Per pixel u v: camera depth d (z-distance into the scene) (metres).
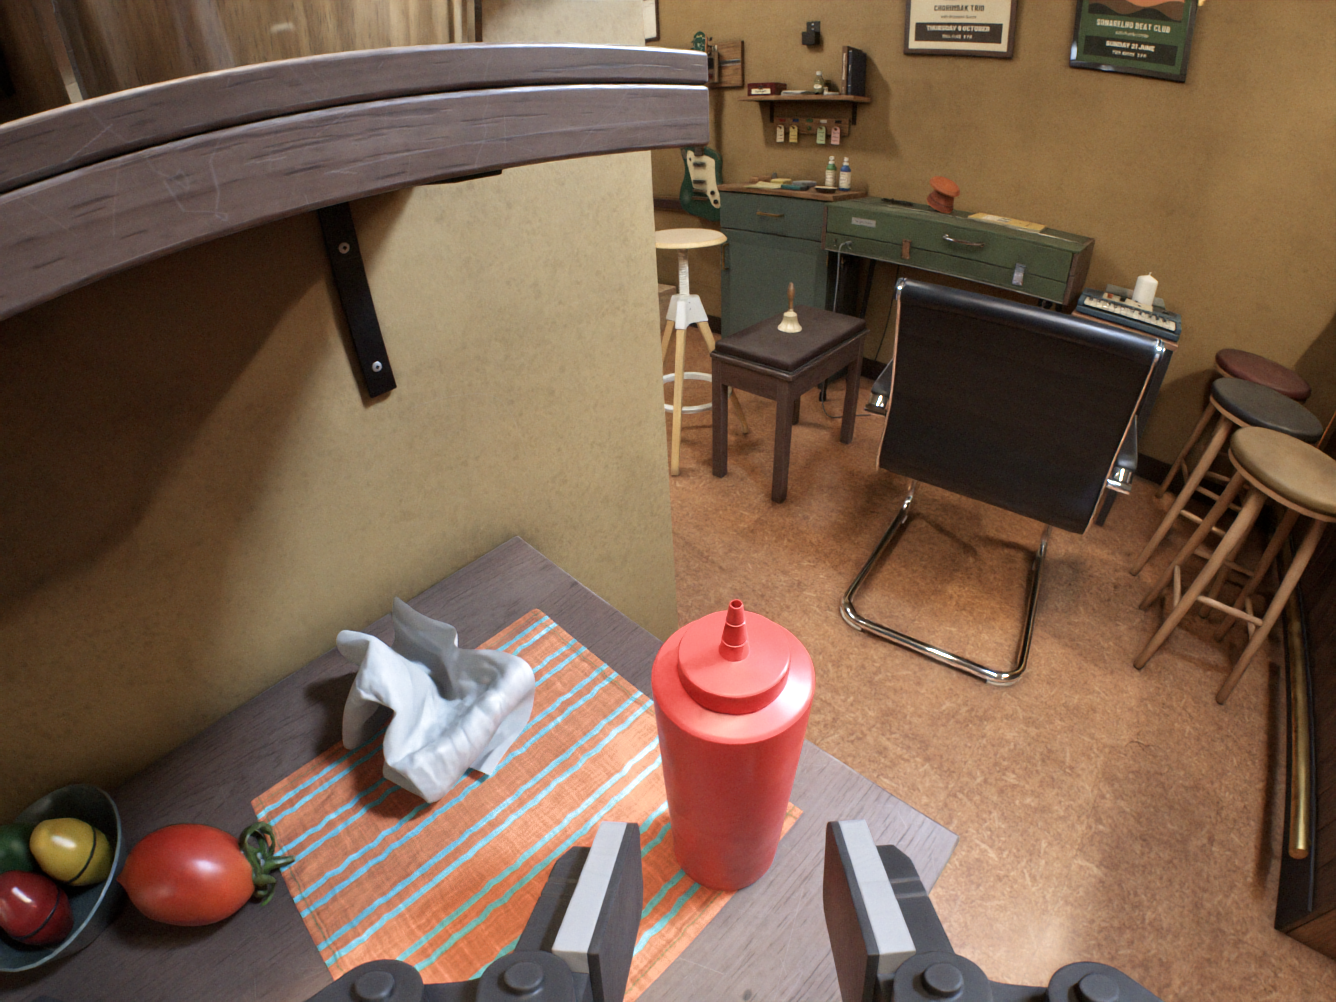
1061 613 1.483
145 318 0.232
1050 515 1.113
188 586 0.298
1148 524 1.778
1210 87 1.239
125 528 0.257
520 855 0.276
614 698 0.362
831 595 1.603
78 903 0.211
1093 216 1.727
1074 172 1.696
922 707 1.283
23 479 0.205
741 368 1.783
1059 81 1.563
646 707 0.355
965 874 0.951
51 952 0.182
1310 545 0.906
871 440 2.285
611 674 0.377
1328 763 0.830
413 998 0.053
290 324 0.296
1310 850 0.738
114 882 0.211
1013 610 1.509
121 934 0.207
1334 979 0.596
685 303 1.918
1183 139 1.382
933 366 1.072
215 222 0.092
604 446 0.548
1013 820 1.027
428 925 0.242
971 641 1.433
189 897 0.198
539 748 0.331
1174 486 1.932
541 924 0.075
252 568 0.330
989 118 1.802
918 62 1.857
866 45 1.948
